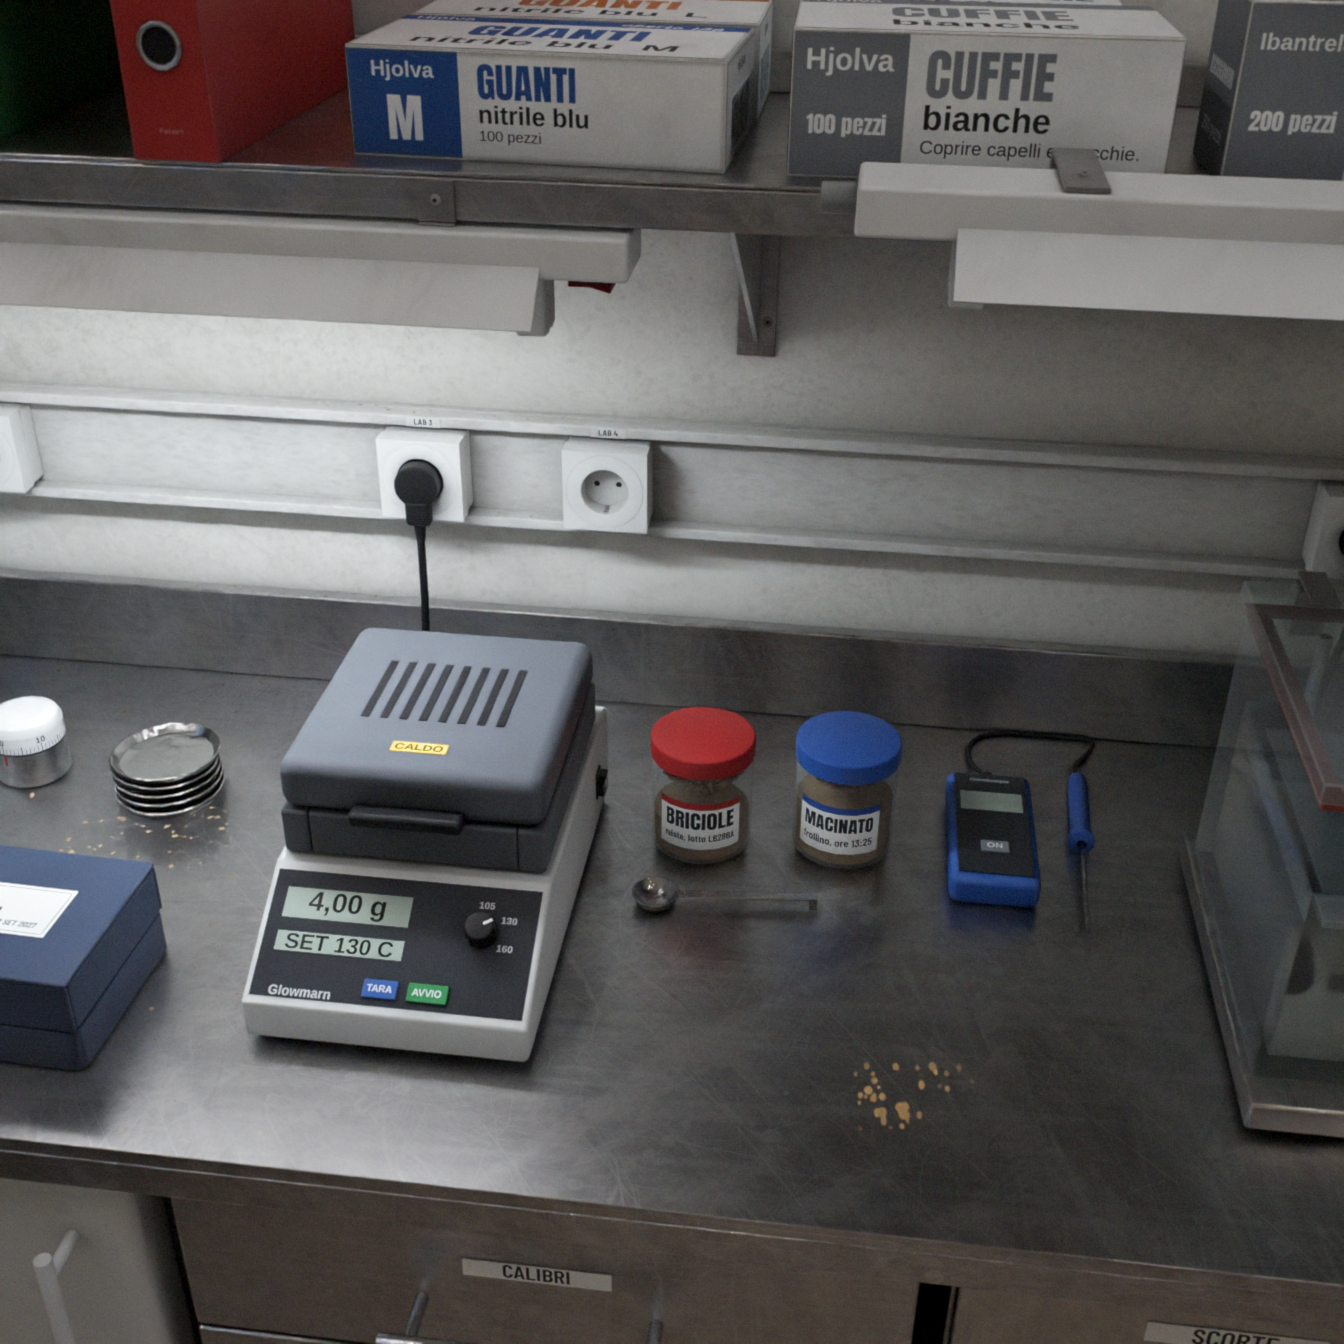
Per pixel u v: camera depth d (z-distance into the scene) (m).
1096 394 1.294
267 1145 1.016
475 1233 1.032
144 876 1.128
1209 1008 1.135
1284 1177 1.002
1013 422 1.315
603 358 1.333
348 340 1.354
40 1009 1.042
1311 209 0.823
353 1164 1.003
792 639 1.426
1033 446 1.305
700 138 0.963
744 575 1.419
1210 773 1.394
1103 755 1.417
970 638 1.414
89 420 1.412
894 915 1.221
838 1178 0.998
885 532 1.367
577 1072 1.074
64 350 1.393
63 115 1.098
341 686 1.182
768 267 1.271
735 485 1.363
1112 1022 1.122
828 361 1.309
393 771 1.090
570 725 1.165
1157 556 1.335
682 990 1.146
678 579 1.430
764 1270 1.014
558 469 1.377
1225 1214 0.976
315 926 1.101
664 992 1.144
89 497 1.431
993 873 1.221
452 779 1.084
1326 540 1.277
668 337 1.316
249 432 1.397
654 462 1.362
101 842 1.291
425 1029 1.068
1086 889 1.228
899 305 1.278
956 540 1.357
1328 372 1.261
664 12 1.094
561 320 1.321
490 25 1.037
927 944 1.192
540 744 1.117
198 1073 1.070
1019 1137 1.029
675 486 1.371
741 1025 1.115
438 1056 1.086
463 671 1.201
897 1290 1.007
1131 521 1.333
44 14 1.076
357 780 1.092
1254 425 1.290
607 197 0.964
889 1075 1.075
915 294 1.272
